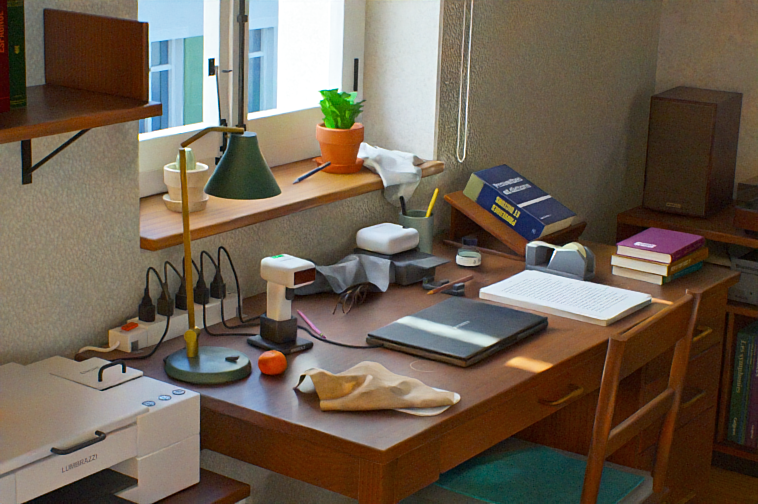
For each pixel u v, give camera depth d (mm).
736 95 4333
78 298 2852
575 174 4348
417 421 2575
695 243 3510
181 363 2745
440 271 3459
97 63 2601
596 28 4292
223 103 3397
